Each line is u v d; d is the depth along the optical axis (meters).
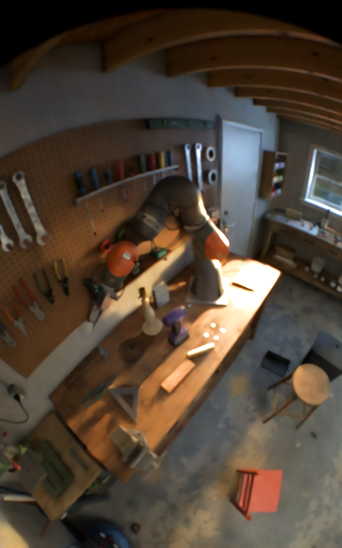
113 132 0.531
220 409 1.811
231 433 1.672
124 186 0.770
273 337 2.247
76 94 0.281
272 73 0.347
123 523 1.190
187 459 1.556
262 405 1.802
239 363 2.080
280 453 1.517
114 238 0.907
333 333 2.234
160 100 0.545
